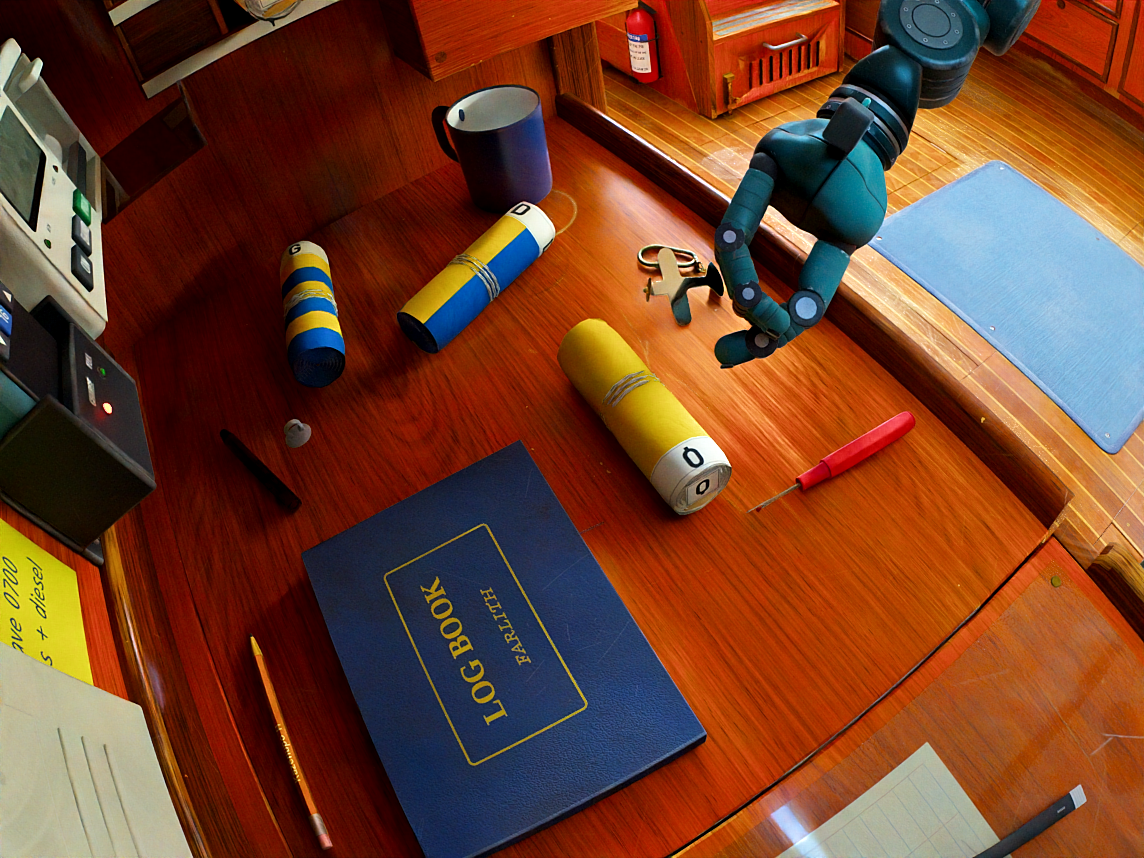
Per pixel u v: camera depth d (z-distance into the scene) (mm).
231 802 379
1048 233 1692
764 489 452
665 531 446
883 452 453
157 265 606
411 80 626
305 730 403
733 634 403
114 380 275
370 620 422
